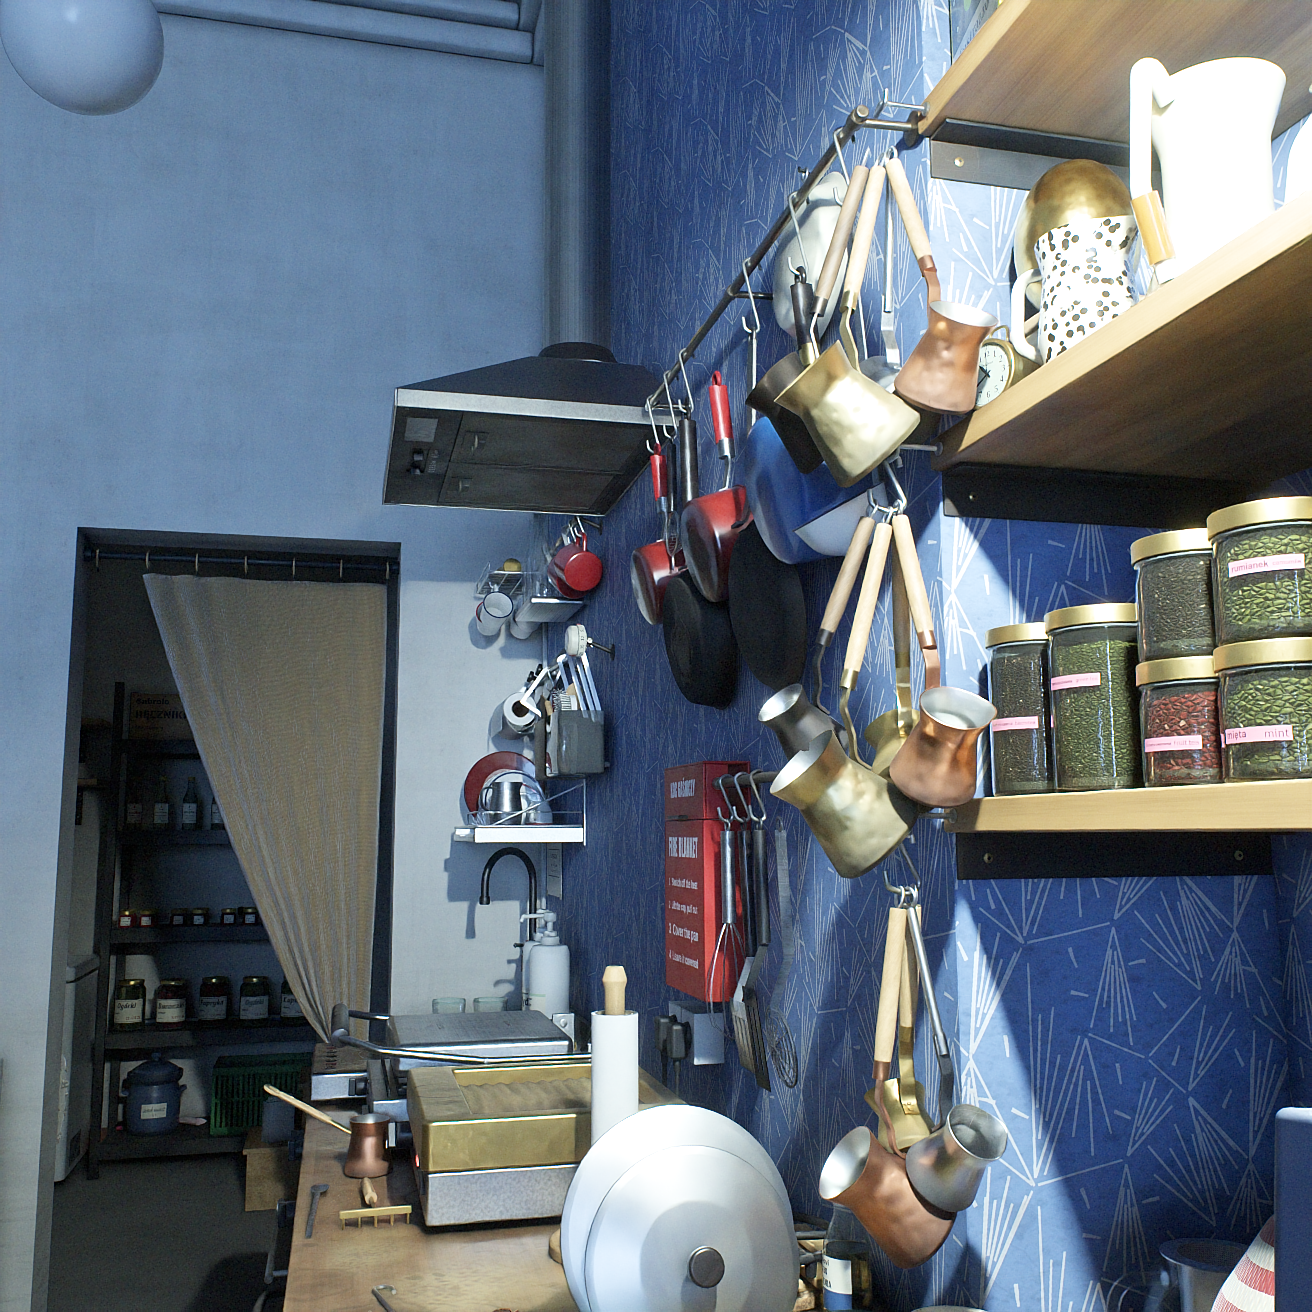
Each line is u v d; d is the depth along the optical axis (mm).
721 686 1653
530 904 2973
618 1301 1006
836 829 1001
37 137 3182
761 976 1563
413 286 3364
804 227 1382
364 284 3333
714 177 1872
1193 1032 1115
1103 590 1155
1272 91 917
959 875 1079
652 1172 1050
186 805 5377
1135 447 1062
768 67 1638
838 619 1073
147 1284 3868
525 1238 1386
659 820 2085
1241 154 908
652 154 2273
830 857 1022
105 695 5732
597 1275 1012
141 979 5317
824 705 1383
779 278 1455
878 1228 969
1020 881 1095
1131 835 1088
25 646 3013
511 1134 1415
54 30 1975
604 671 2562
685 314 2014
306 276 3298
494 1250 1347
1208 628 820
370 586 3328
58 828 2976
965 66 1083
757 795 1438
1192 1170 1097
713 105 1888
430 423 1999
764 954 1416
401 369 3325
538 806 2778
